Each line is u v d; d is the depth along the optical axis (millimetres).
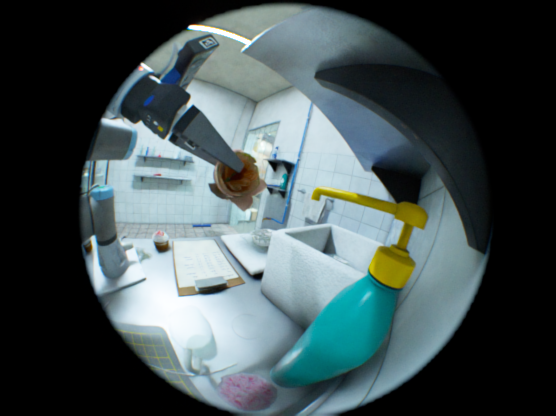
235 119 2304
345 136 215
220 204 2746
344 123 170
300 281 223
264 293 292
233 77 1448
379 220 979
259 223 2106
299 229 326
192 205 2273
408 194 247
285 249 248
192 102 1486
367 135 177
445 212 74
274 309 257
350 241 417
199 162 2126
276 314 243
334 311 66
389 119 54
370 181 1037
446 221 69
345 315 58
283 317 237
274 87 1802
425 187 175
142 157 1190
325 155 1353
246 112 2399
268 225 1943
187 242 397
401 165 218
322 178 1384
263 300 278
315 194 104
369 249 370
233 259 415
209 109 1813
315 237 393
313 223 1452
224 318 191
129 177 1069
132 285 113
